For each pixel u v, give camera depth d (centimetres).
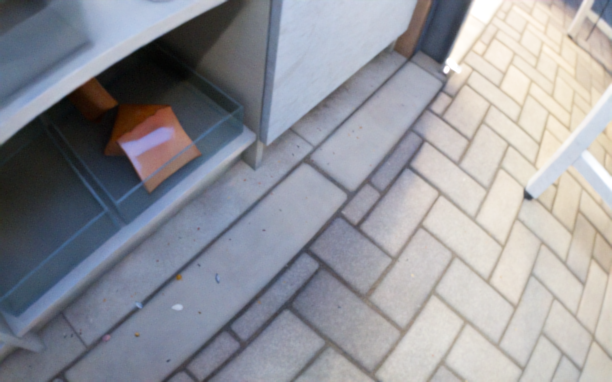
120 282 64.9
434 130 87.6
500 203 76.3
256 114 64.8
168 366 57.2
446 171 80.9
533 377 53.0
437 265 68.5
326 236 71.6
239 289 65.6
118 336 59.4
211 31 58.7
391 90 94.1
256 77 58.0
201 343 60.0
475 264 68.5
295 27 50.3
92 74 32.6
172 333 60.5
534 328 59.3
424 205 75.9
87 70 31.8
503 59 108.5
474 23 119.1
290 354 59.3
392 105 91.2
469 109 92.7
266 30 49.3
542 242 71.3
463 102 94.0
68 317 60.2
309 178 78.8
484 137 87.5
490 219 74.2
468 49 109.0
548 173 68.3
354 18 63.1
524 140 88.2
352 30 65.8
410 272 67.8
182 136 62.6
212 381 56.3
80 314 60.8
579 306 61.1
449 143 85.6
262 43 51.7
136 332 59.5
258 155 75.0
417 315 63.3
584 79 111.1
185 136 62.8
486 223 73.6
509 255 69.2
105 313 61.4
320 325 62.2
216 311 63.2
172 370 57.1
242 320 62.5
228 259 68.7
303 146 83.0
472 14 123.4
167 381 55.9
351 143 83.9
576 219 74.7
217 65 63.9
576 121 95.5
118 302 62.8
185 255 68.6
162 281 65.6
